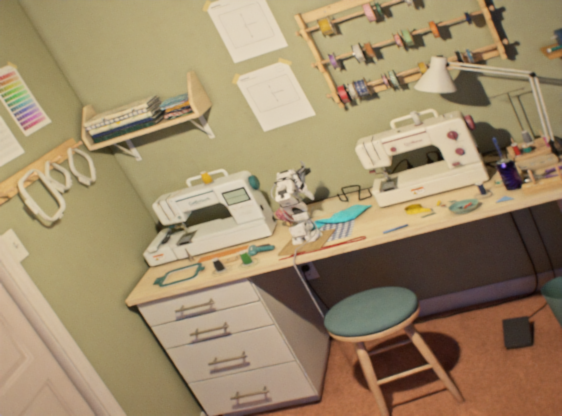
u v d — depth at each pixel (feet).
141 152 10.995
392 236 8.749
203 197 10.068
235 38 10.111
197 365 10.007
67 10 10.269
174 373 10.192
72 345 8.316
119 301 9.644
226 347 9.823
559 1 9.367
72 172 9.833
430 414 9.116
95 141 10.292
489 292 11.113
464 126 9.081
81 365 8.356
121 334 9.388
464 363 9.884
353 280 11.393
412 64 9.935
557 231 10.623
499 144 10.220
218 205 11.181
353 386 10.258
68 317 8.538
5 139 8.771
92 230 9.722
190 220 11.349
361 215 9.664
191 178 10.312
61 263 8.822
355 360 10.878
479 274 11.065
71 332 8.480
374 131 10.384
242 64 10.248
